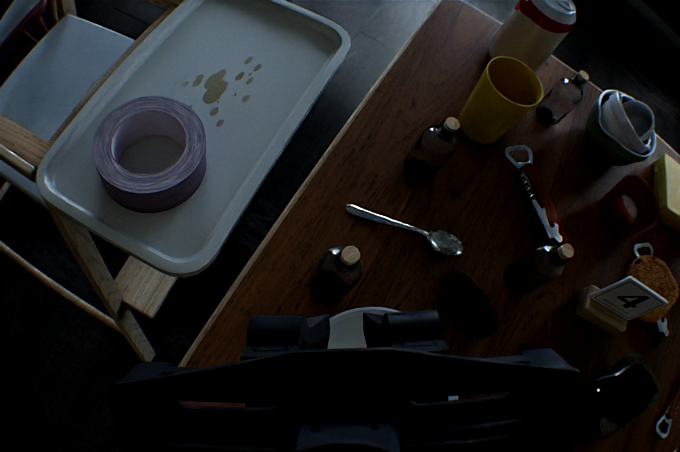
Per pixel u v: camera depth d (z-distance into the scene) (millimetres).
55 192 491
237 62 605
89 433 1012
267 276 502
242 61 608
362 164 575
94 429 1019
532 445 146
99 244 1195
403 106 620
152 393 145
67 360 1066
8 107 699
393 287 526
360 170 571
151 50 585
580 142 672
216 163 547
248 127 573
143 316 1155
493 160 620
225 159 551
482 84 552
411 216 563
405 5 1758
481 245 569
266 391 160
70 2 779
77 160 511
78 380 1055
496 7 1886
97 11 1468
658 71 2063
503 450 147
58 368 1052
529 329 542
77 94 737
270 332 184
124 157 526
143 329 1144
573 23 576
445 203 579
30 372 1025
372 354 143
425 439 161
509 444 146
